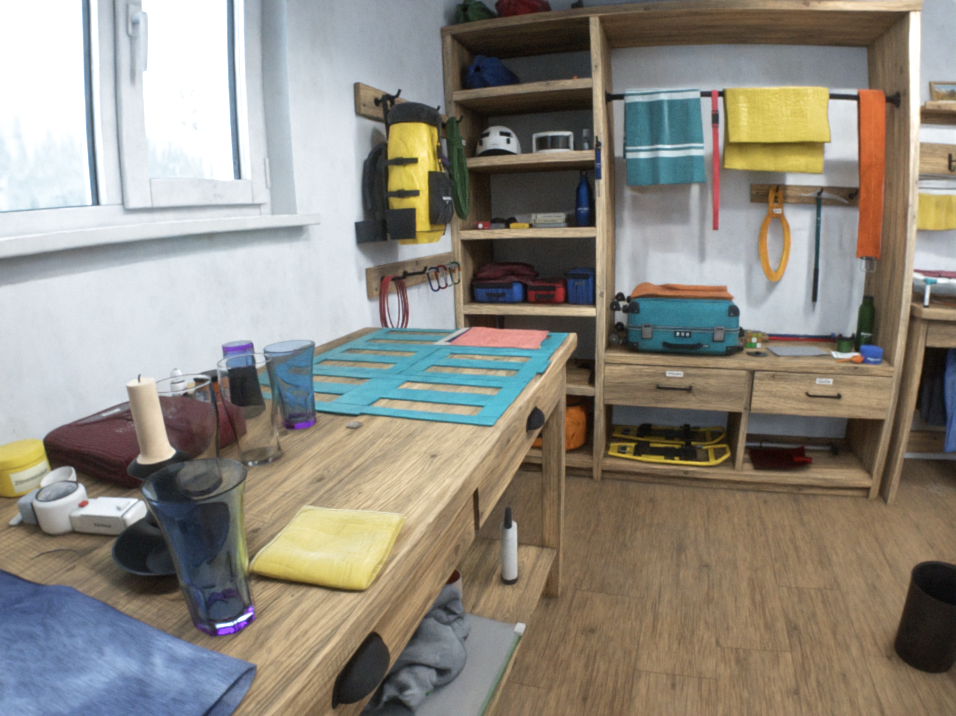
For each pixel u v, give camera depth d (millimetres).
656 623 1538
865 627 1356
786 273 2400
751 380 2150
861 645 1290
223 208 1253
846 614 1429
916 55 1576
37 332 754
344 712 483
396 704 1017
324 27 1424
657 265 2608
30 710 291
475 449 790
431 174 1632
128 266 924
